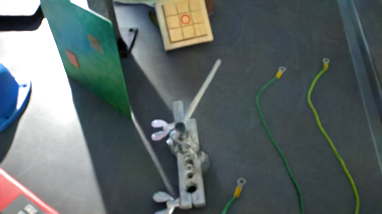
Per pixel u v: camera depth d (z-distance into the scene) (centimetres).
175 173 57.0
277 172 56.2
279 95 67.2
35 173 58.3
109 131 63.4
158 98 68.2
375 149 58.1
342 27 80.1
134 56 76.9
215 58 75.2
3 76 66.4
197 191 52.4
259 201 53.1
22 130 64.6
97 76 64.0
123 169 58.0
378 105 67.2
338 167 56.2
